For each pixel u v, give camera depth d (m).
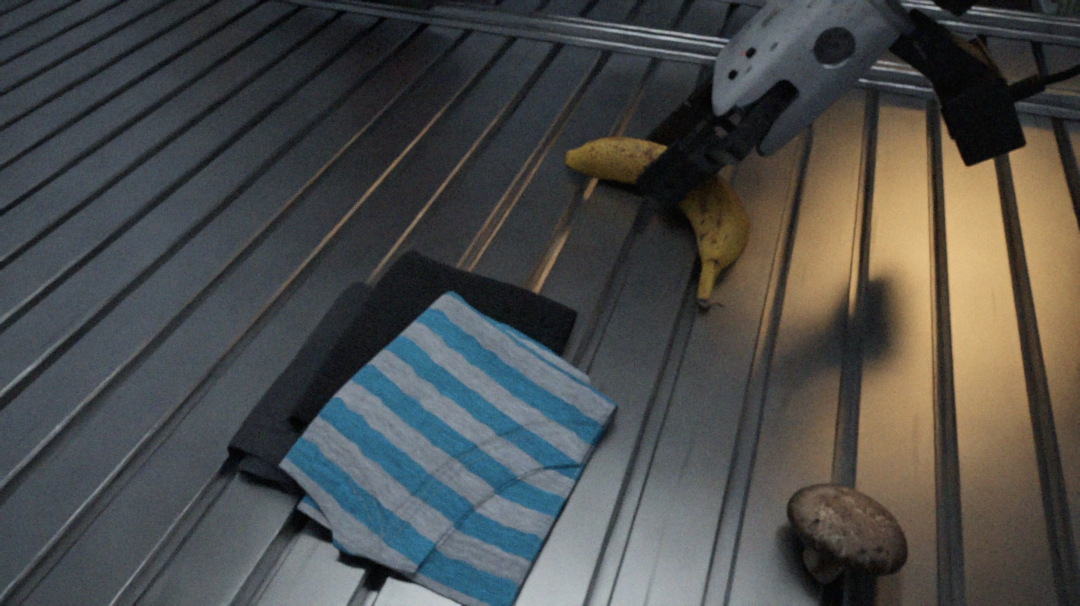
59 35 0.744
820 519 0.311
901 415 0.391
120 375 0.419
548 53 0.704
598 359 0.421
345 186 0.545
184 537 0.356
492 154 0.575
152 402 0.400
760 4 0.774
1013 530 0.343
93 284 0.469
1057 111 0.606
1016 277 0.487
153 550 0.338
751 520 0.347
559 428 0.375
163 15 0.769
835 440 0.381
